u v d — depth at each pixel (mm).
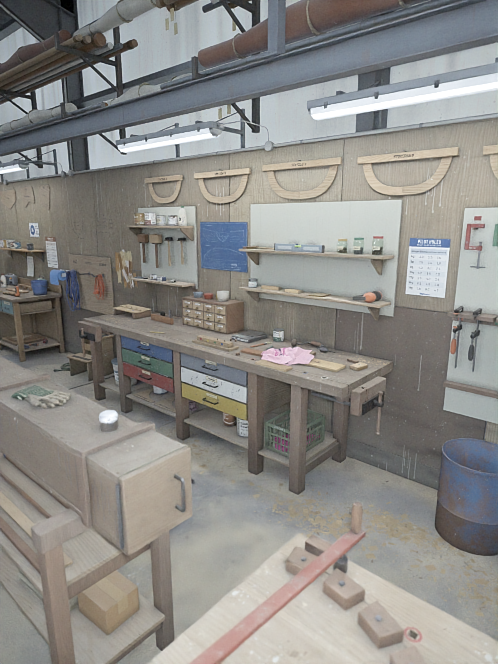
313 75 2201
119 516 1323
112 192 5118
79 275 5891
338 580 1292
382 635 1120
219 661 1005
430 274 2938
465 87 2206
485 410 2844
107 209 5242
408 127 2847
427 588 2333
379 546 2635
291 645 1137
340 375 2902
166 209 4523
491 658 1104
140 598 1995
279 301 3806
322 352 3416
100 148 5522
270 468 3468
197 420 3859
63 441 1518
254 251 3641
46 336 6811
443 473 2665
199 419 3878
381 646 1126
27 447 1743
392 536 2717
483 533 2527
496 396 2735
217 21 4003
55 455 1579
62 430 1598
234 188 3915
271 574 1366
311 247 3306
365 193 3138
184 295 4606
